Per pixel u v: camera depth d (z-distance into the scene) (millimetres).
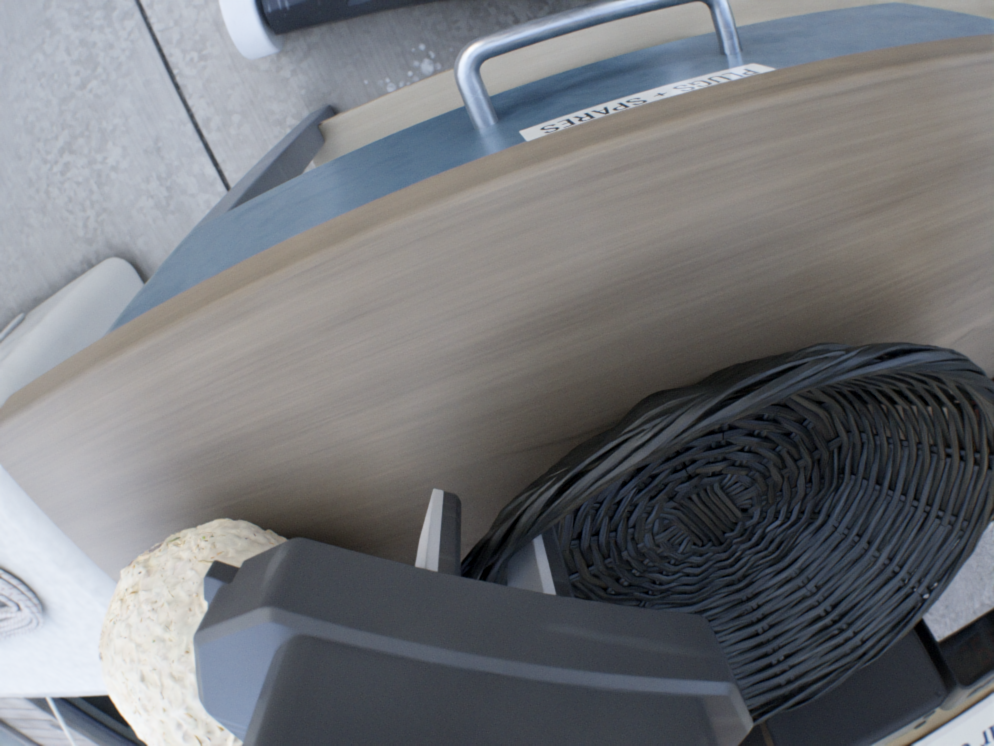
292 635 92
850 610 259
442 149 254
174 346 177
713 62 245
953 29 213
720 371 198
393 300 180
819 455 242
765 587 286
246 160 929
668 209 174
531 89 308
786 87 160
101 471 201
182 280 248
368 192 237
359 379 194
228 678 97
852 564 262
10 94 745
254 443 203
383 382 196
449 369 196
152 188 921
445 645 97
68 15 700
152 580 158
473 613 107
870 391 206
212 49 808
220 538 178
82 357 194
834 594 265
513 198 167
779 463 238
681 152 165
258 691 98
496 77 773
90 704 2383
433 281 178
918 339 219
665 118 164
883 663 274
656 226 177
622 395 212
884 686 262
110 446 195
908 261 196
